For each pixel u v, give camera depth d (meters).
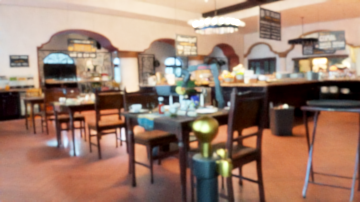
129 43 10.786
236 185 2.625
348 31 11.686
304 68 16.180
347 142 4.050
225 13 11.385
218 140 4.514
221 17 12.275
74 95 5.036
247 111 2.023
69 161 3.596
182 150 2.059
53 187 2.695
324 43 9.529
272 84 5.245
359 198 2.160
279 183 2.634
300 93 6.272
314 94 6.826
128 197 2.435
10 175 3.025
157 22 11.663
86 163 3.489
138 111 2.592
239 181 2.610
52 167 3.348
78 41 9.019
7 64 7.931
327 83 8.774
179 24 12.367
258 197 2.346
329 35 9.364
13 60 8.034
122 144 4.354
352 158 3.256
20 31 8.124
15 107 7.670
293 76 7.113
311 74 6.748
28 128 6.165
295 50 13.790
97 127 3.645
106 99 3.672
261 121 2.173
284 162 3.268
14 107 7.648
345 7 9.581
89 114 8.709
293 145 4.044
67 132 5.694
